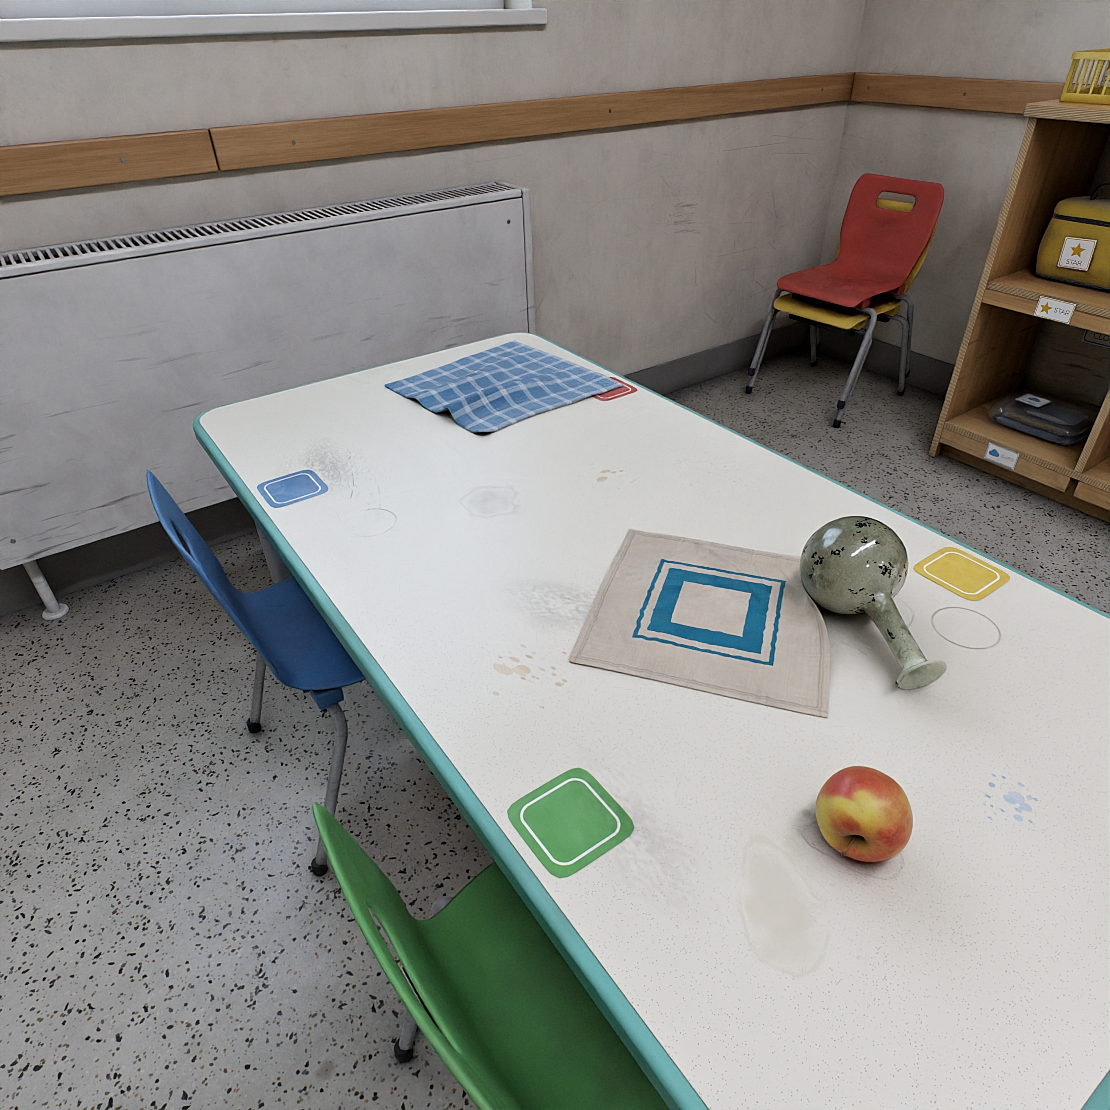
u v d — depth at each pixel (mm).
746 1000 442
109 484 1415
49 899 1032
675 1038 427
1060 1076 408
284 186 1462
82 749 1243
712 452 985
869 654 675
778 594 743
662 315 2193
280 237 1386
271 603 1088
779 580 761
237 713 1301
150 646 1443
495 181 1698
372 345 1588
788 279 2133
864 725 609
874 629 702
